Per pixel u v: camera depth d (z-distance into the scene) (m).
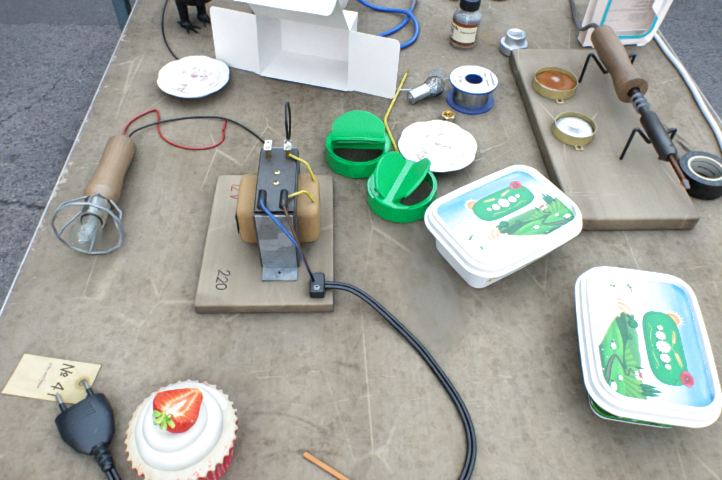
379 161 0.535
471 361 0.452
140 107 0.642
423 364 0.449
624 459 0.406
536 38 0.762
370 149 0.609
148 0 0.793
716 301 0.496
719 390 0.391
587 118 0.610
